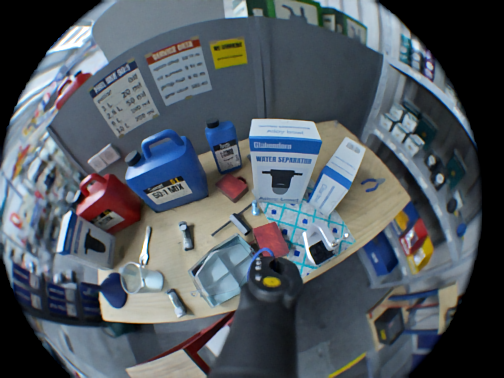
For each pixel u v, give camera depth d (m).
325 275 1.052
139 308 0.341
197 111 0.533
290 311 0.110
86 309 0.632
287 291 0.123
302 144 0.268
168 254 0.439
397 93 0.439
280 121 0.303
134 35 0.181
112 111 0.367
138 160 0.366
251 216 0.472
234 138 0.455
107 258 0.412
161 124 0.517
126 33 0.153
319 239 0.377
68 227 0.261
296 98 0.598
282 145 0.281
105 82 0.260
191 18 0.211
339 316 0.824
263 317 0.097
